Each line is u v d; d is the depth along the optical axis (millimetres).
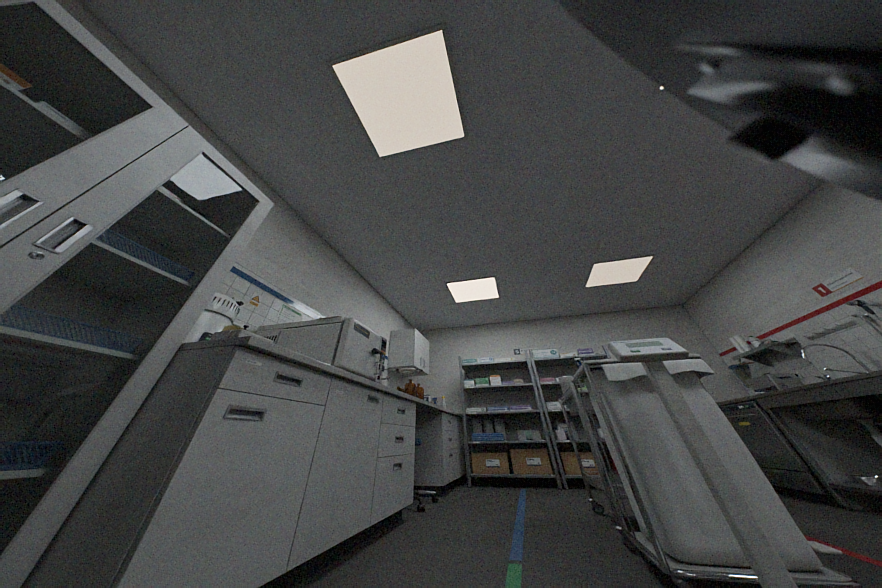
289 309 1980
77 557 569
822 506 1908
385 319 3584
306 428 1044
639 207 2291
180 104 1522
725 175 2021
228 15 1233
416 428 2798
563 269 3114
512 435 3443
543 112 1615
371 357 1643
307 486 993
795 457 2031
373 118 1625
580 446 3207
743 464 941
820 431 2073
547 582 948
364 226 2451
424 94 1516
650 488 958
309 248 2361
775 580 661
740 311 3035
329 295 2502
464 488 2826
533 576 991
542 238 2629
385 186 2070
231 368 814
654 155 1871
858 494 1840
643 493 982
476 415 3503
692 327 3748
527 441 3009
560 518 1710
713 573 785
